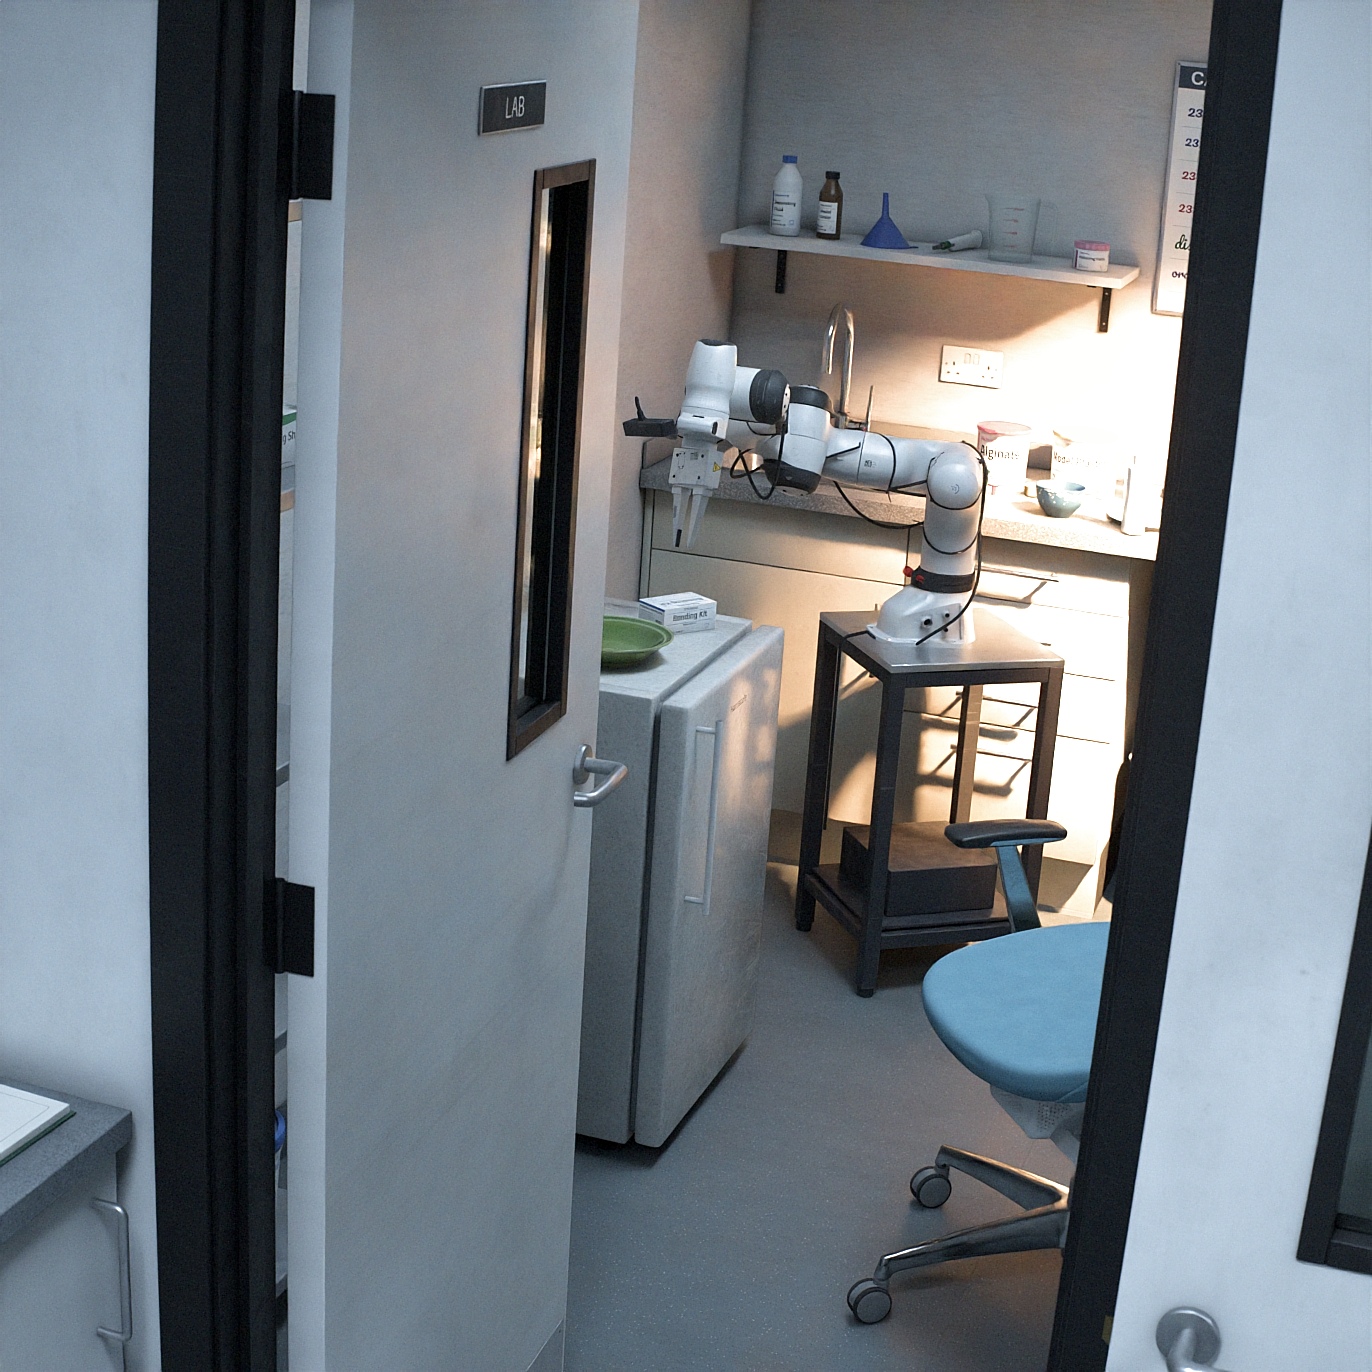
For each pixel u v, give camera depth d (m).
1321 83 1.616
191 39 2.041
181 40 2.045
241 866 2.311
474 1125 2.933
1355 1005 1.774
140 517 2.196
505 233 2.595
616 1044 4.181
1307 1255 1.839
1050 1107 3.673
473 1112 2.923
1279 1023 1.803
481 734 2.759
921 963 5.164
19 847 2.342
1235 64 1.765
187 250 2.096
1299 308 1.662
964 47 5.524
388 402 2.362
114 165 2.110
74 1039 2.383
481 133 2.476
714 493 5.379
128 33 2.072
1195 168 5.412
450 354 2.498
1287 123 1.631
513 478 2.736
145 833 2.286
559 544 2.956
